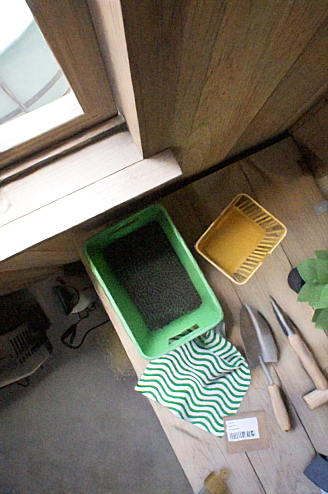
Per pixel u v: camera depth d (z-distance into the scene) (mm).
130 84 231
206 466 656
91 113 365
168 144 397
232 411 659
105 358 1528
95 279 668
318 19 267
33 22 1091
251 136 592
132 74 213
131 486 1506
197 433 658
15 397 1515
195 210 677
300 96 479
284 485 656
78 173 405
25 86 1300
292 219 678
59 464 1505
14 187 403
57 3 209
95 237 541
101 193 404
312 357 642
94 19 248
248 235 673
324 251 539
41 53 1235
